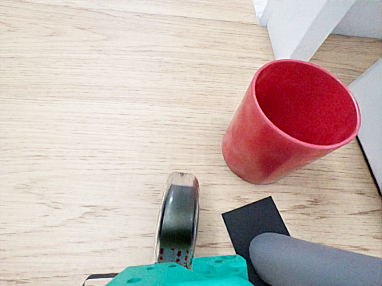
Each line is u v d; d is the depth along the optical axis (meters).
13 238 0.165
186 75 0.269
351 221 0.196
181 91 0.255
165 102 0.245
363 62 0.317
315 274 0.099
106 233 0.173
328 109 0.164
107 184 0.193
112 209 0.183
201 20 0.331
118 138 0.217
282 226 0.185
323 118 0.170
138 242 0.172
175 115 0.237
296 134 0.207
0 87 0.235
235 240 0.176
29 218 0.173
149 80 0.259
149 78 0.261
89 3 0.328
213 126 0.235
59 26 0.294
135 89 0.250
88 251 0.165
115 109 0.234
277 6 0.302
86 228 0.173
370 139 0.220
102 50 0.278
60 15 0.307
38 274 0.155
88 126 0.220
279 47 0.288
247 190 0.202
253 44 0.313
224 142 0.208
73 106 0.231
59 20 0.301
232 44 0.308
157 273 0.064
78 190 0.188
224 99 0.255
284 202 0.199
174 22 0.322
